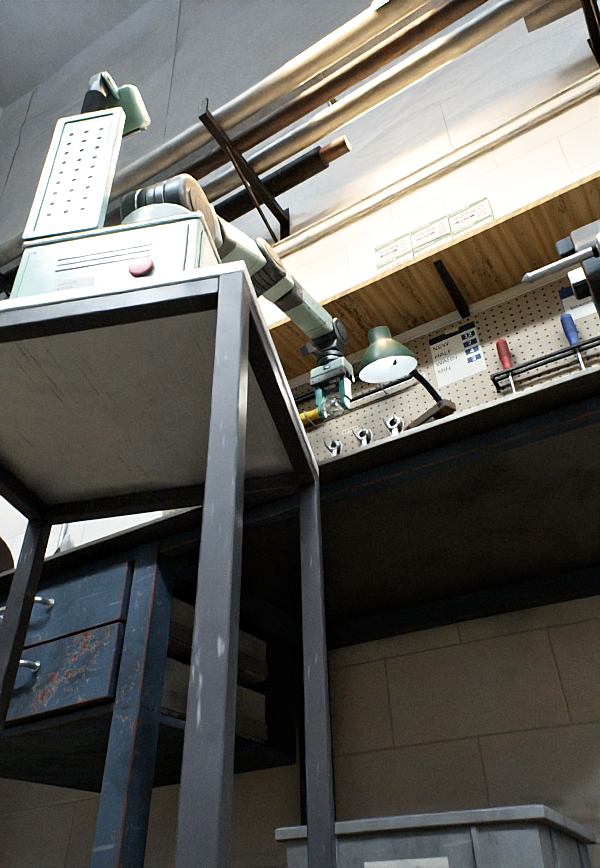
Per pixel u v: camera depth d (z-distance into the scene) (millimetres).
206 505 542
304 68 2740
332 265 2712
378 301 2196
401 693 1701
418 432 1100
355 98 2855
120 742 1167
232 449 569
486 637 1660
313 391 2356
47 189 1049
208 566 511
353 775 1667
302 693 1719
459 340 2143
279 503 1253
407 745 1635
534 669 1571
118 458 972
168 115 4736
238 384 611
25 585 993
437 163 2680
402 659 1742
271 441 947
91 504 1053
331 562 1486
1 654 938
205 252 930
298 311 1604
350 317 2250
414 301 2200
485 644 1653
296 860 1036
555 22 2962
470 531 1380
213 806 418
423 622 1654
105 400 866
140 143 4742
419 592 1627
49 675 1322
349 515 1318
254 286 1446
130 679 1224
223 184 3138
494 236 2005
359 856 997
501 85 2960
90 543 1394
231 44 4705
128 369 819
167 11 5734
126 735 1168
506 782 1493
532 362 1905
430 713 1642
